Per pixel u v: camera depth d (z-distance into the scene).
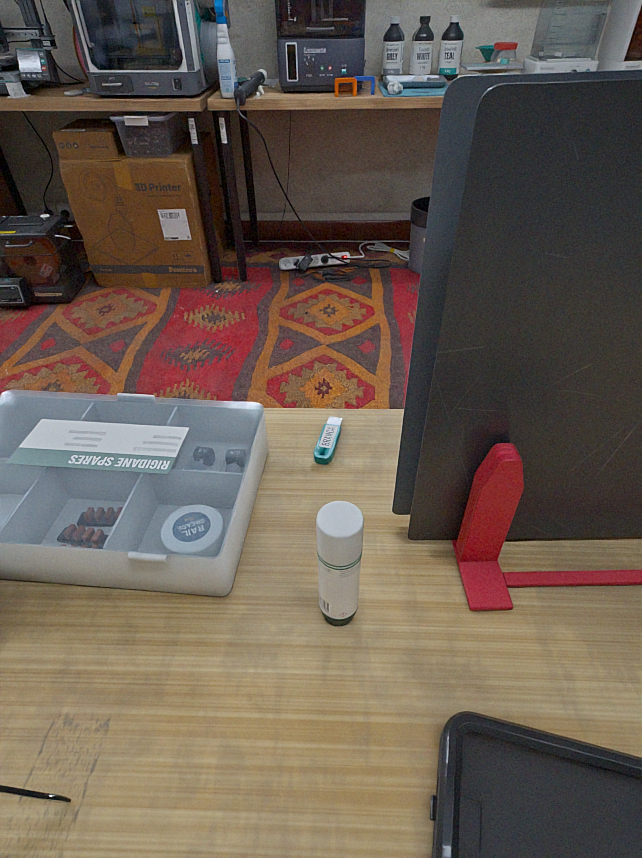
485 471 0.303
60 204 2.720
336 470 0.430
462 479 0.325
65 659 0.312
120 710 0.290
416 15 2.191
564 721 0.282
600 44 2.052
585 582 0.341
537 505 0.343
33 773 0.268
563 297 0.243
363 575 0.353
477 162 0.203
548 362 0.267
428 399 0.312
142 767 0.269
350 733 0.279
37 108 1.941
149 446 0.378
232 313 2.191
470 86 0.207
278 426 0.474
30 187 2.705
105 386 1.797
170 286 2.385
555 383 0.276
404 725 0.281
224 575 0.327
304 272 2.498
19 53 1.920
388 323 2.106
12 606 0.339
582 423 0.296
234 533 0.342
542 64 1.928
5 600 0.343
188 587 0.336
